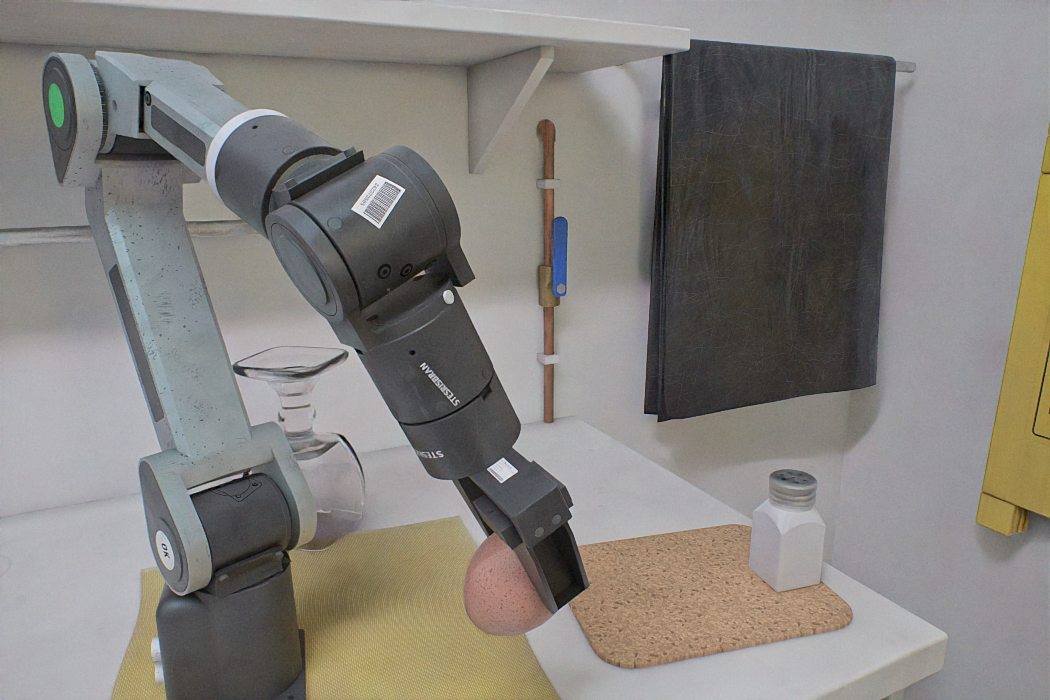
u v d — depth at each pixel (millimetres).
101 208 485
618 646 563
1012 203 1078
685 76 959
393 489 845
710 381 1088
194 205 806
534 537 340
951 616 1244
